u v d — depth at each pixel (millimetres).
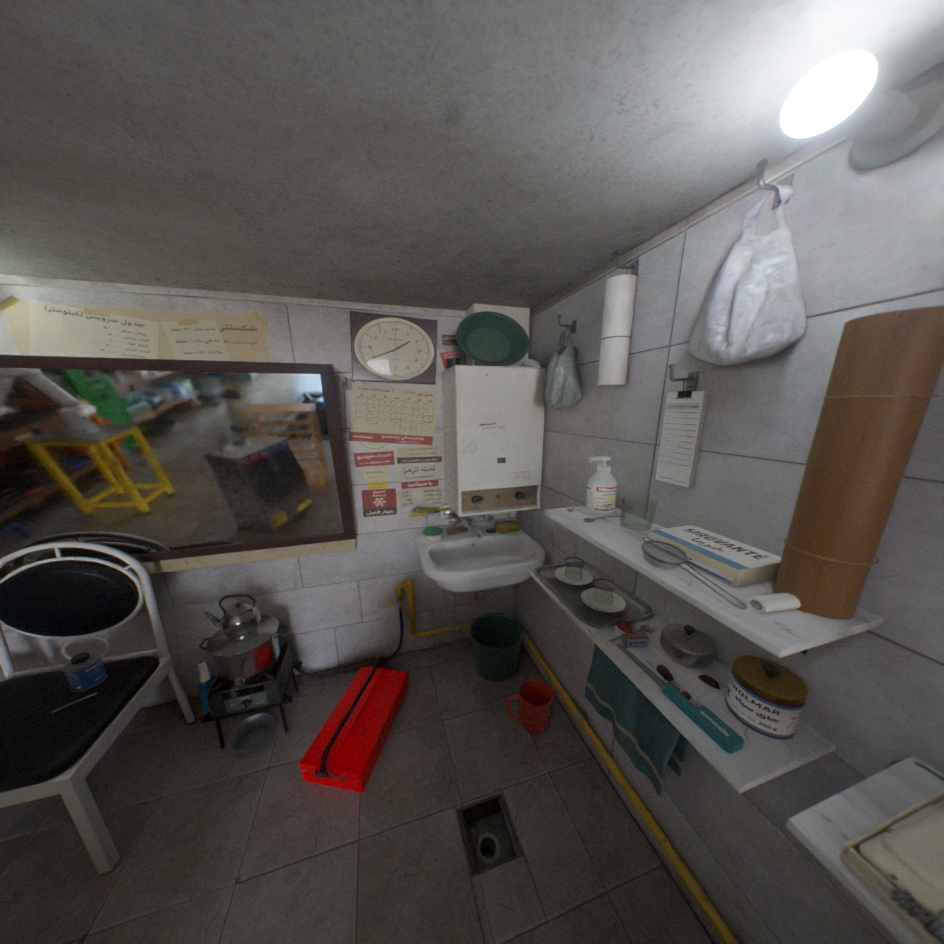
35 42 338
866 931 483
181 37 334
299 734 1210
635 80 380
